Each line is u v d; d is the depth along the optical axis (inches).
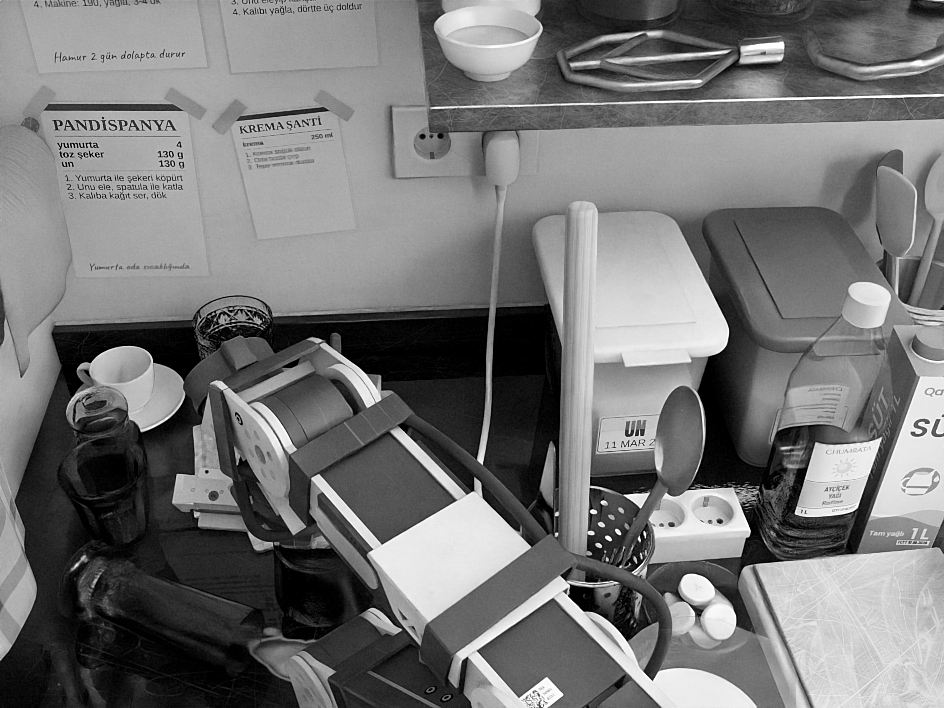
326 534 21.91
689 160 44.50
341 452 22.19
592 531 37.81
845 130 44.23
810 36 33.52
